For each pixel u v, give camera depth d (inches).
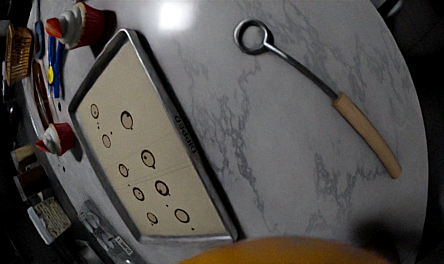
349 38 3.46
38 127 17.97
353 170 4.61
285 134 5.62
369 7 2.51
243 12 4.89
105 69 8.44
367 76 3.53
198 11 5.56
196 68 6.40
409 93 2.59
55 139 11.08
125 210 11.74
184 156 7.72
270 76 5.27
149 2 6.26
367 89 3.66
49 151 11.16
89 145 11.36
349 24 3.26
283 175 6.06
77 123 11.17
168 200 9.13
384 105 3.41
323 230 5.73
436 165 12.92
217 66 6.01
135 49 6.55
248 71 5.56
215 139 6.97
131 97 8.13
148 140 8.44
